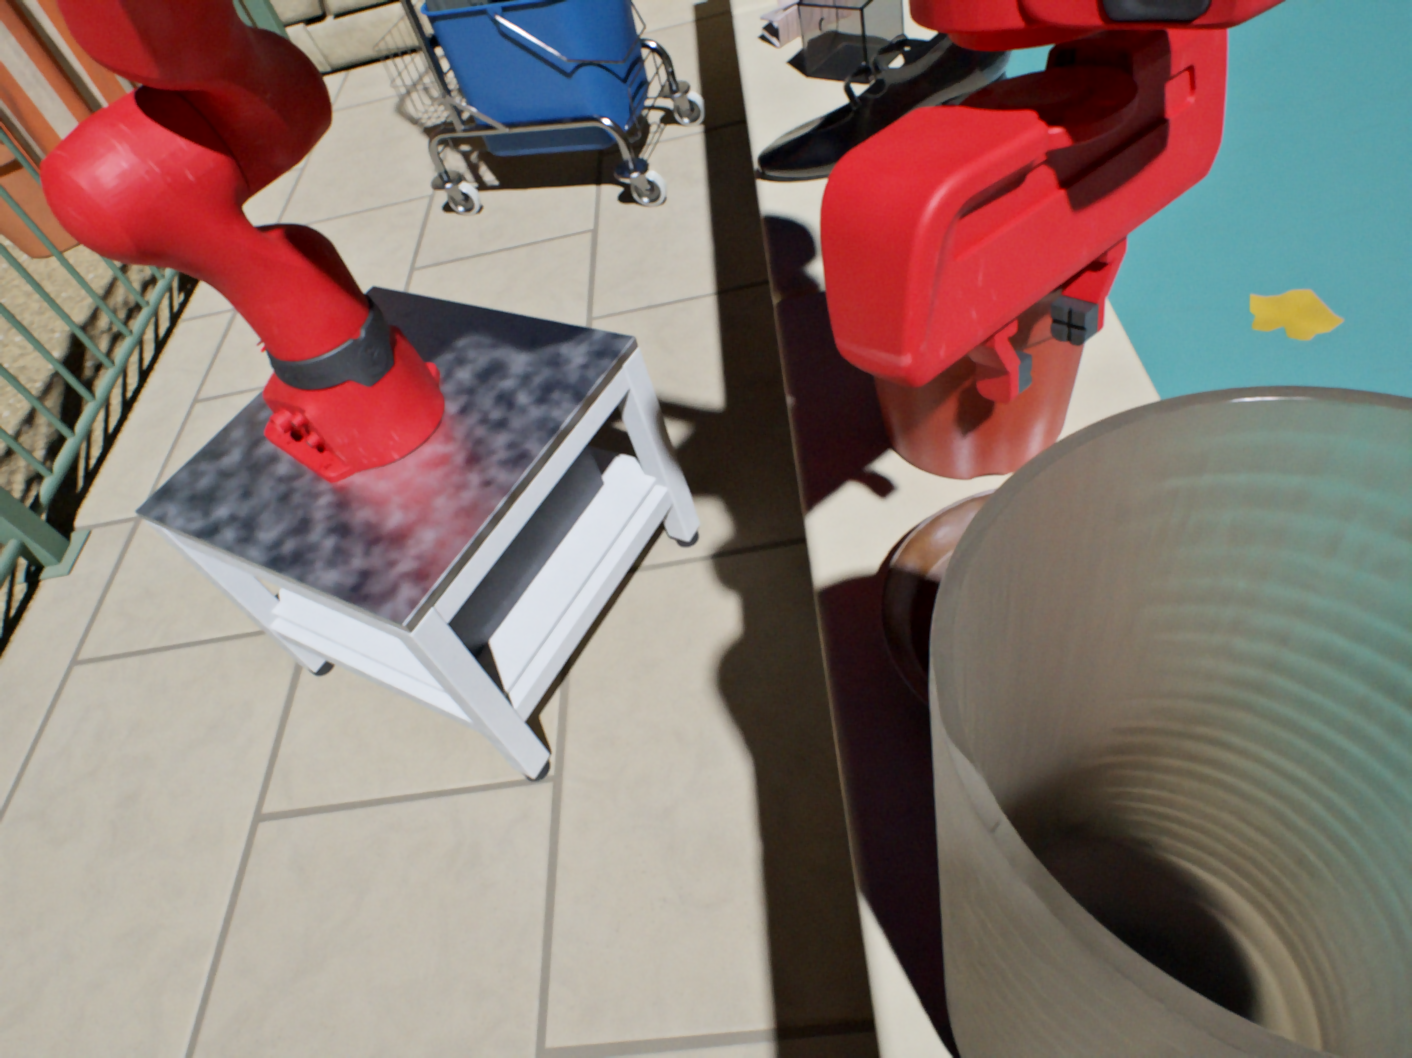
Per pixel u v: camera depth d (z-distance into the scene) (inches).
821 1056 34.44
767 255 31.92
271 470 40.38
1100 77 13.01
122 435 70.31
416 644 34.25
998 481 23.43
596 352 40.67
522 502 37.19
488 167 85.10
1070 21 10.55
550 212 77.50
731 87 84.60
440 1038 37.71
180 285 83.68
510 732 40.60
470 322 44.26
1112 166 13.49
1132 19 10.10
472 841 42.91
